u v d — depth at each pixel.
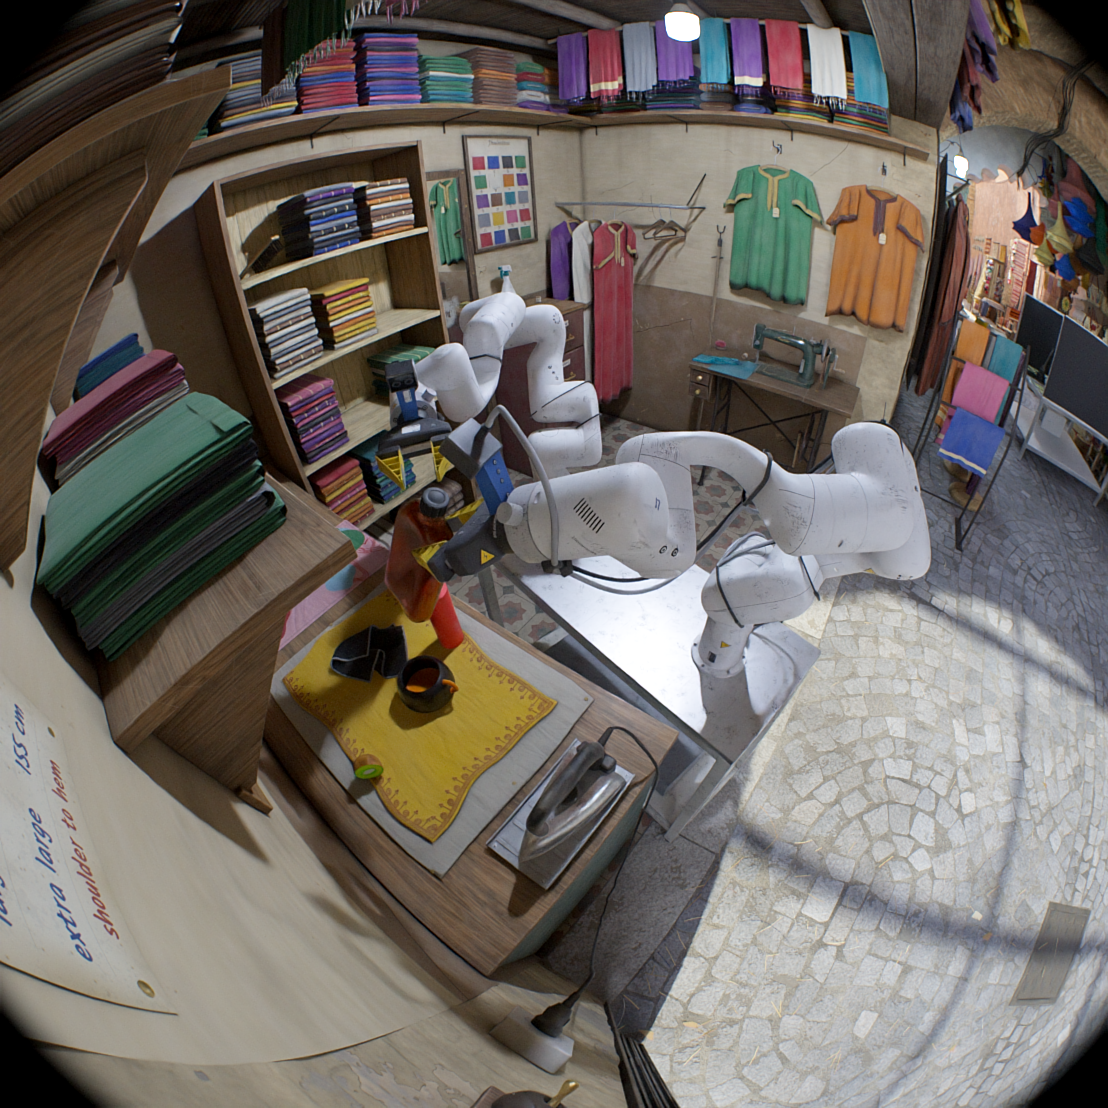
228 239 0.910
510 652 0.953
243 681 0.380
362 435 1.680
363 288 1.403
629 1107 0.235
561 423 2.661
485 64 1.208
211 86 0.103
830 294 1.888
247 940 0.173
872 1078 0.444
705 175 1.917
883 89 0.712
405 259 1.623
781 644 0.958
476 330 0.804
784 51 0.818
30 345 0.125
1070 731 1.209
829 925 1.018
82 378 0.683
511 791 0.734
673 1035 0.826
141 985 0.057
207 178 0.899
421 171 1.287
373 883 0.584
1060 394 2.333
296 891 0.318
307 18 0.404
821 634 1.908
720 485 2.753
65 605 0.218
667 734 0.808
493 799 0.723
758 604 0.647
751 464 0.423
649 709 1.465
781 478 0.409
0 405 0.117
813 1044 0.681
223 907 0.185
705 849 1.307
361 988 0.229
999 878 0.890
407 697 0.818
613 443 3.150
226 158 0.906
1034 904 0.695
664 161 1.991
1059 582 1.914
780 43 0.795
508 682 0.896
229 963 0.134
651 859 1.300
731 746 0.799
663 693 0.897
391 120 1.251
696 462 0.464
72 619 0.257
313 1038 0.122
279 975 0.164
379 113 1.096
